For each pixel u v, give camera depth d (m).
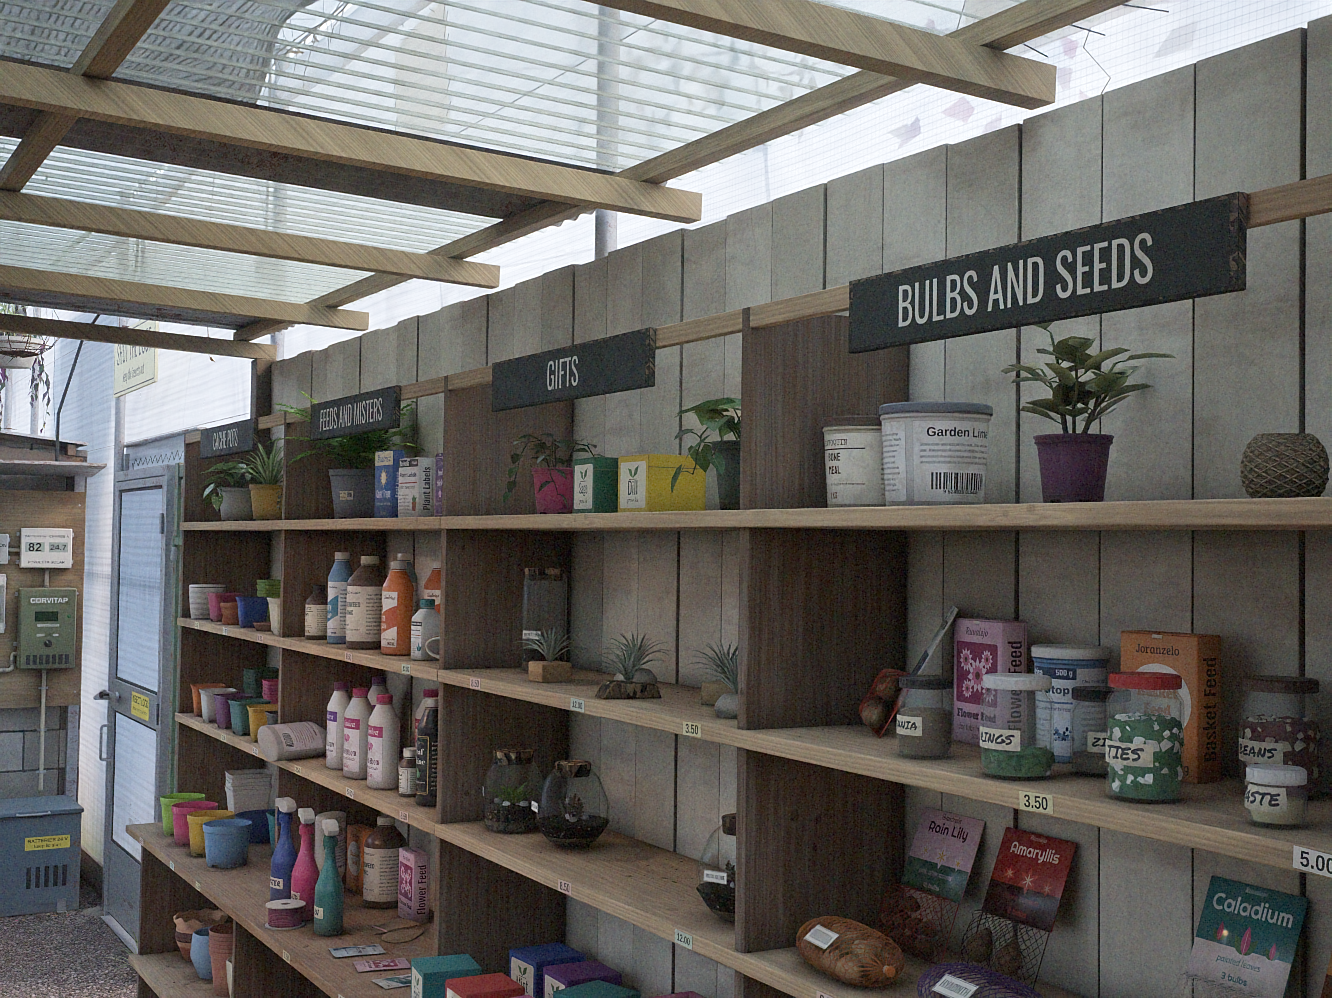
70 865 7.761
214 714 4.810
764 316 2.175
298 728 4.060
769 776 2.204
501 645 3.214
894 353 2.326
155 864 5.027
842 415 2.278
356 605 3.698
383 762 3.556
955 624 2.111
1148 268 1.559
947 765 1.864
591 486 2.770
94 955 6.929
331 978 3.282
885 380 2.317
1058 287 1.666
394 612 3.515
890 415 2.000
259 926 3.714
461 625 3.173
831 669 2.259
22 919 7.535
